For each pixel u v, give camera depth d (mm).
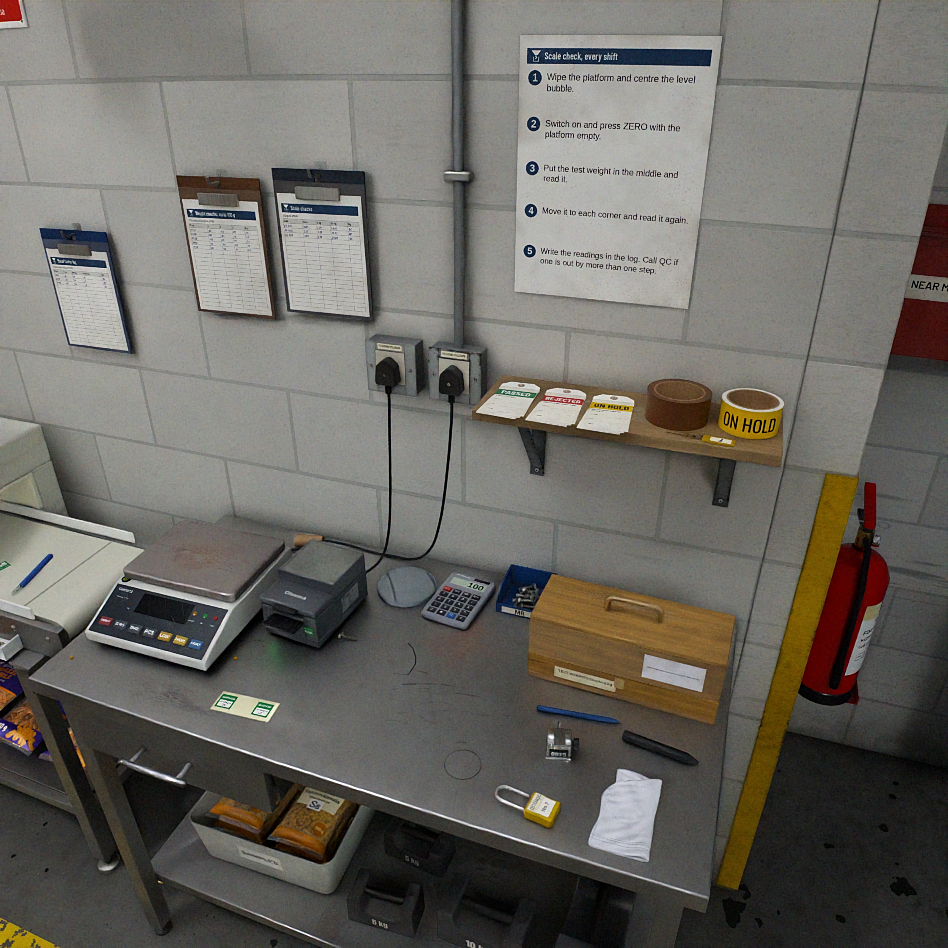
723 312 1232
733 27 1044
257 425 1688
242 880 1690
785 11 1014
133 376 1749
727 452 1162
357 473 1653
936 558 1910
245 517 1837
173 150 1439
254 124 1358
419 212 1330
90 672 1361
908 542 1916
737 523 1398
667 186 1170
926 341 1578
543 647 1318
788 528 1368
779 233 1149
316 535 1707
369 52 1231
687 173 1151
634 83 1118
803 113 1064
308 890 1672
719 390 1295
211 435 1750
